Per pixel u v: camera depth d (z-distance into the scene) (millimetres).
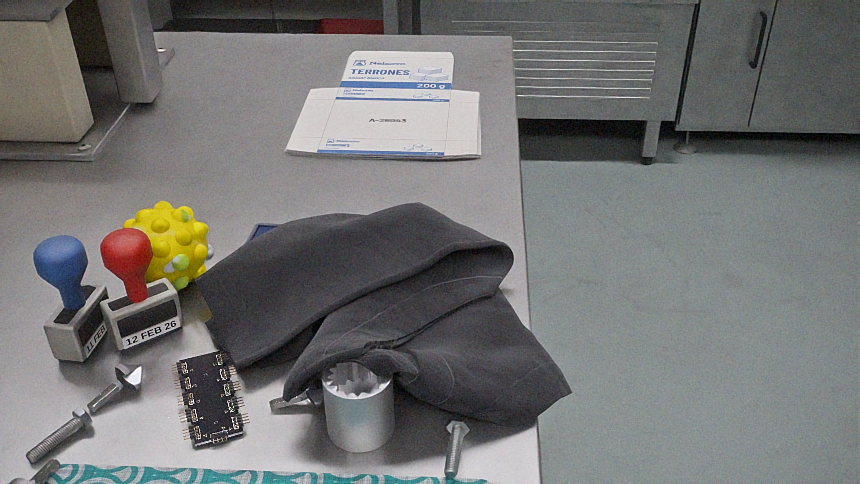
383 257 608
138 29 848
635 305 1968
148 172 788
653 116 2364
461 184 767
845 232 2204
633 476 1565
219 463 508
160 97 919
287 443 520
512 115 878
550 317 1935
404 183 769
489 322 577
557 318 1932
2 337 602
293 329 568
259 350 562
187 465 507
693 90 2399
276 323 581
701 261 2105
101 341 598
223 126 862
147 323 583
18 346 594
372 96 904
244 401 549
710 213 2281
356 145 816
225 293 600
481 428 529
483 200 745
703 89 2396
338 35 1060
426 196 751
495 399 519
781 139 2615
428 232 624
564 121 2723
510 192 756
